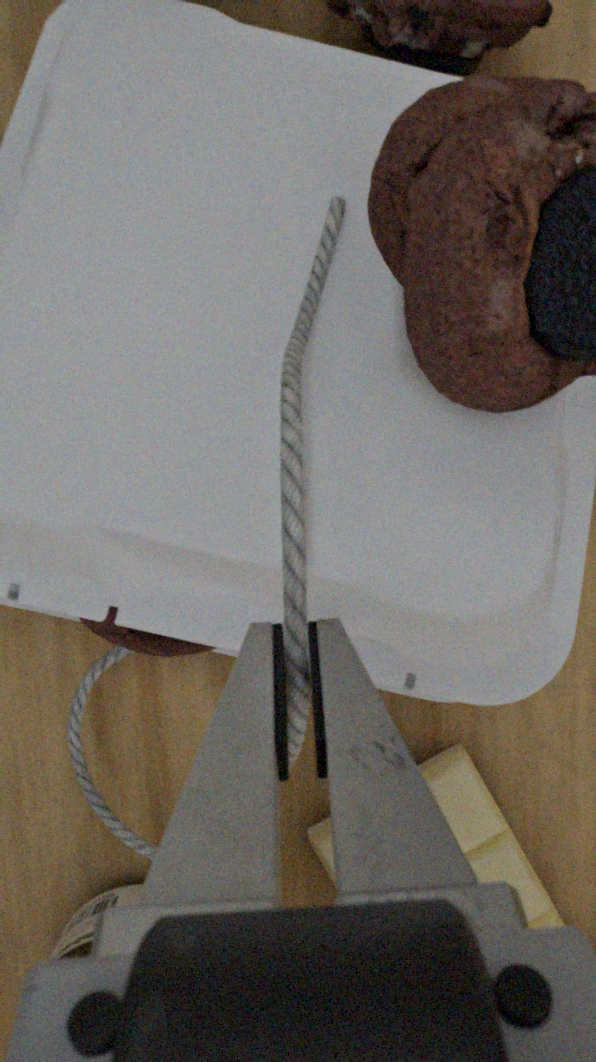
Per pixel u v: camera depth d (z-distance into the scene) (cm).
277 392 23.8
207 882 12.2
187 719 34.9
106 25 26.3
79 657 34.7
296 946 7.6
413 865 12.3
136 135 25.5
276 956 7.4
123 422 23.2
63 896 35.2
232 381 23.8
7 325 23.6
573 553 26.2
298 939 7.7
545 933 9.3
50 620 34.6
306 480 23.3
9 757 34.8
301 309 22.9
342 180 25.7
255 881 12.2
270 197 25.4
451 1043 6.6
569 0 33.9
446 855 12.4
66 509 22.5
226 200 25.2
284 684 16.0
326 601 23.9
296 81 26.4
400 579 22.8
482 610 22.8
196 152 25.5
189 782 13.8
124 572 24.2
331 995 7.0
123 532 22.6
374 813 13.1
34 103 28.5
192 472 23.1
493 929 11.2
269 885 12.1
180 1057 6.6
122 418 23.3
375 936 7.7
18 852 35.0
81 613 24.5
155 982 7.2
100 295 24.1
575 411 27.4
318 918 8.1
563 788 35.4
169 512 22.7
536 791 35.4
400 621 23.3
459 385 21.3
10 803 34.9
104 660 30.3
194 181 25.3
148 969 7.4
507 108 19.5
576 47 33.9
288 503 16.2
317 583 23.1
